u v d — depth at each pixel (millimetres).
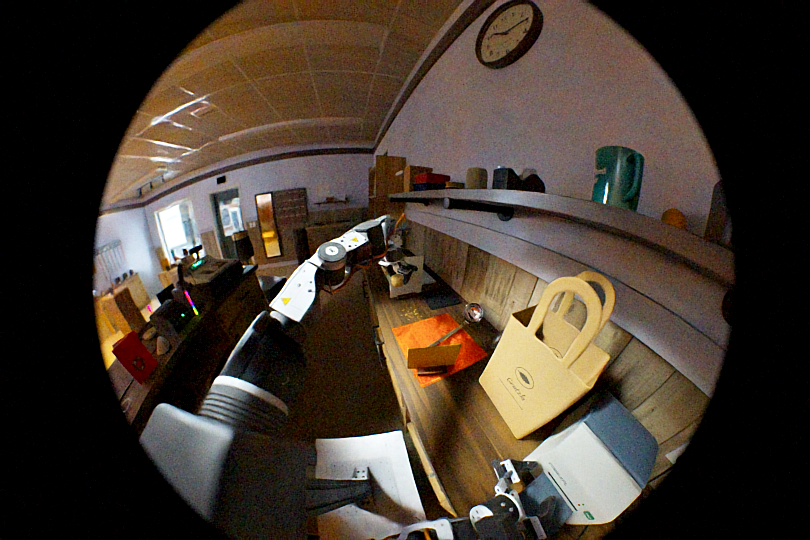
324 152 2655
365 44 509
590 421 134
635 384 135
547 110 255
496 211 487
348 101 1355
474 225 661
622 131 114
